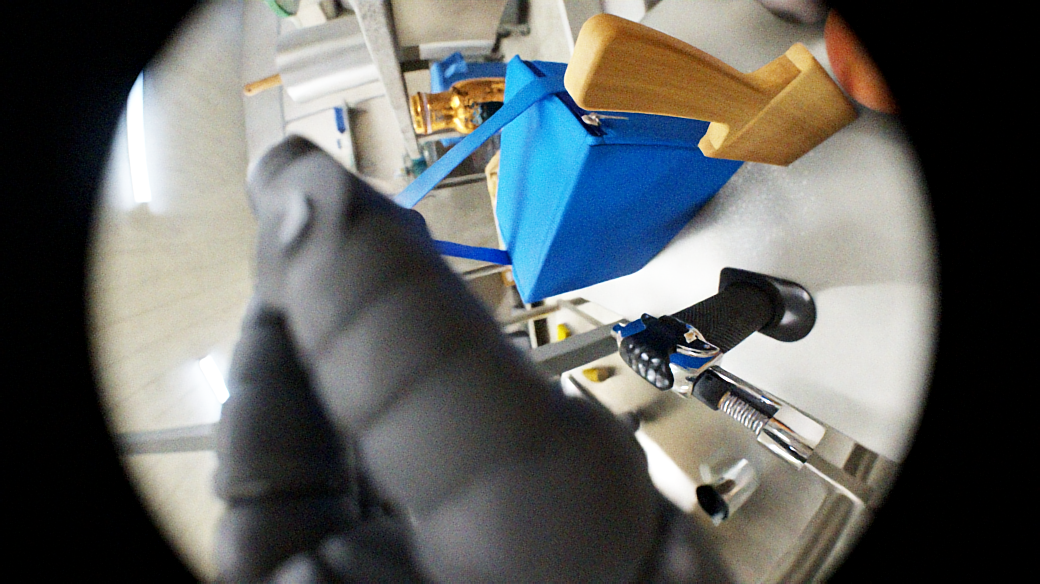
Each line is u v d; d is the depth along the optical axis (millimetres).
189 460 724
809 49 70
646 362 136
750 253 173
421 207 1848
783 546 164
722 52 127
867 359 85
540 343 3106
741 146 89
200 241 1199
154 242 792
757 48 101
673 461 417
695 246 232
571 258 223
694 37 141
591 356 428
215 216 1366
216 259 1362
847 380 99
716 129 83
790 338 144
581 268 251
